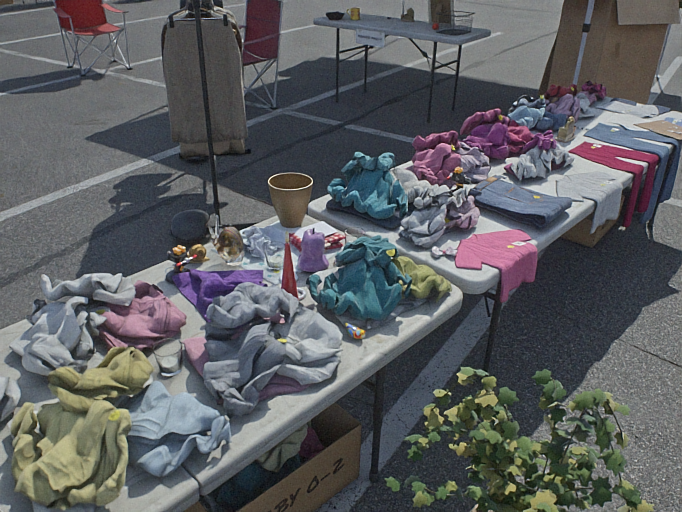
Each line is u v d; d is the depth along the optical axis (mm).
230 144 3547
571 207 2132
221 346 1295
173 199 3558
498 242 1880
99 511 1008
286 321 1410
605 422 1306
